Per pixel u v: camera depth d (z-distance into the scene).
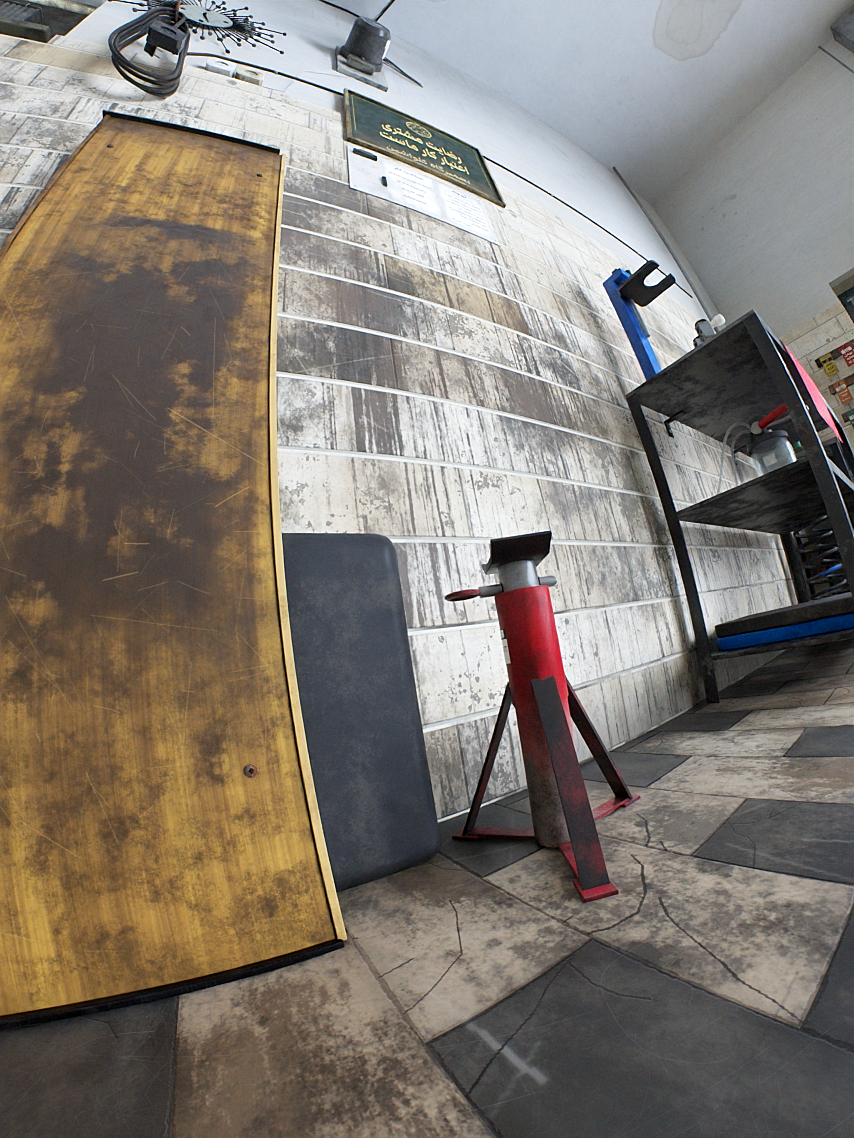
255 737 0.311
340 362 0.669
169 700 0.289
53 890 0.195
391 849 0.391
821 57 1.433
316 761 0.383
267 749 0.312
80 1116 0.102
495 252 1.046
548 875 0.350
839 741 0.440
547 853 0.397
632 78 1.831
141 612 0.300
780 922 0.194
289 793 0.307
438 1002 0.204
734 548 1.288
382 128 0.999
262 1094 0.133
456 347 0.826
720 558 1.200
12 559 0.256
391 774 0.415
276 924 0.260
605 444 1.006
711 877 0.273
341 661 0.424
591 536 0.870
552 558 0.790
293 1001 0.208
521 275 1.073
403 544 0.637
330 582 0.440
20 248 0.327
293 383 0.614
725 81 1.760
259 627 0.346
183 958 0.219
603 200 2.011
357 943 0.278
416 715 0.452
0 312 0.298
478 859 0.413
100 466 0.317
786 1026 0.122
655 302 1.667
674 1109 0.103
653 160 2.448
